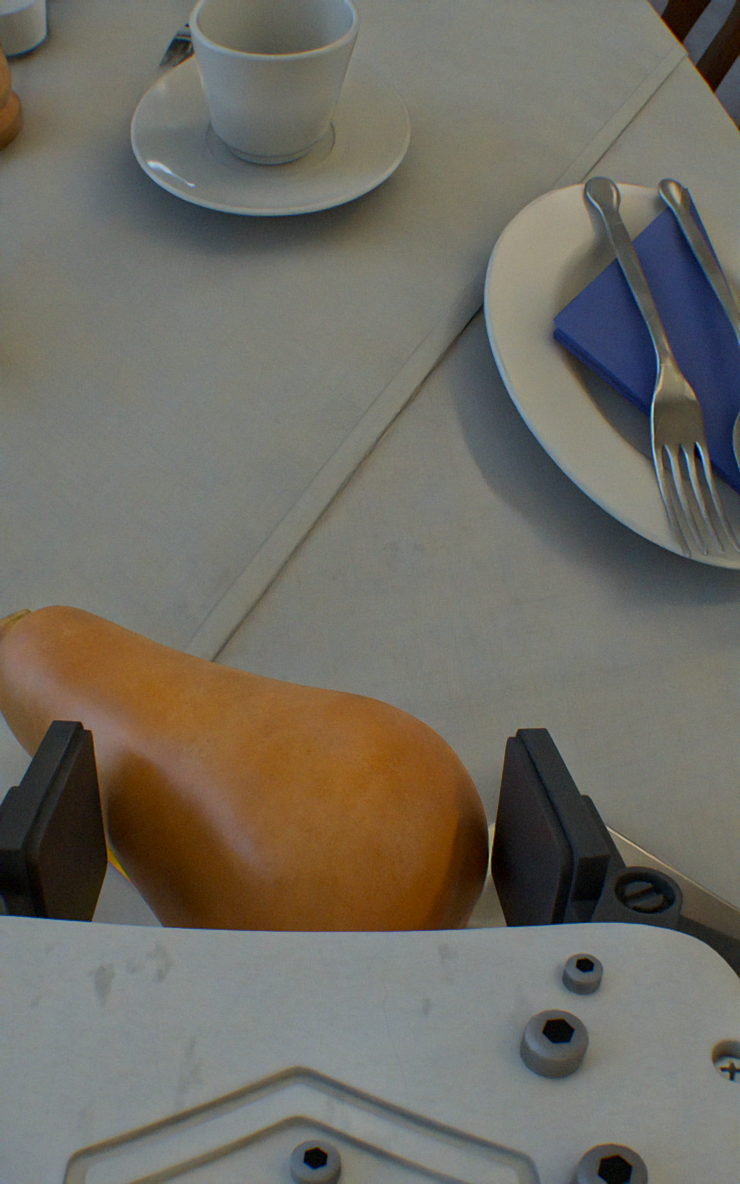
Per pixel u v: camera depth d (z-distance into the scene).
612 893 0.105
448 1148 0.054
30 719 0.157
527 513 0.311
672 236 0.348
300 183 0.351
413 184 0.372
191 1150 0.052
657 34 0.478
